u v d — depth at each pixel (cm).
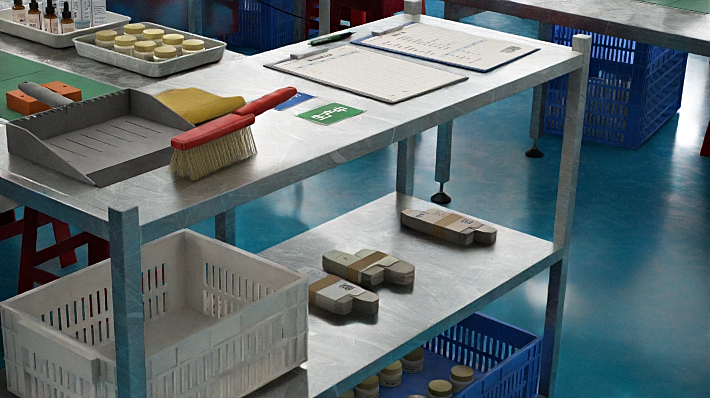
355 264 246.7
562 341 332.8
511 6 367.4
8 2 346.4
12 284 354.2
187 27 544.6
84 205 168.4
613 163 461.3
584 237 397.3
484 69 233.7
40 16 316.1
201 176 178.9
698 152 475.4
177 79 223.4
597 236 398.4
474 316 282.6
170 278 225.6
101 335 222.5
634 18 351.3
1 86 274.3
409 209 273.9
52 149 187.2
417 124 208.0
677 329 341.1
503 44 250.8
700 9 363.2
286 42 598.2
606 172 452.3
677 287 365.5
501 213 413.6
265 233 392.6
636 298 358.0
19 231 350.5
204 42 303.1
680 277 371.9
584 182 442.3
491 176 445.0
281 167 184.0
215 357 195.0
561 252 264.6
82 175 175.9
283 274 211.3
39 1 348.6
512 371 266.0
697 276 372.9
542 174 448.5
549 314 272.5
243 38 592.6
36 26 316.0
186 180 178.0
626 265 378.6
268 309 202.6
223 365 197.1
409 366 284.1
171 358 187.0
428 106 213.2
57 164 179.1
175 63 286.6
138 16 520.4
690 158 468.9
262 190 180.6
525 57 244.0
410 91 219.4
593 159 464.6
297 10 520.8
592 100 491.7
